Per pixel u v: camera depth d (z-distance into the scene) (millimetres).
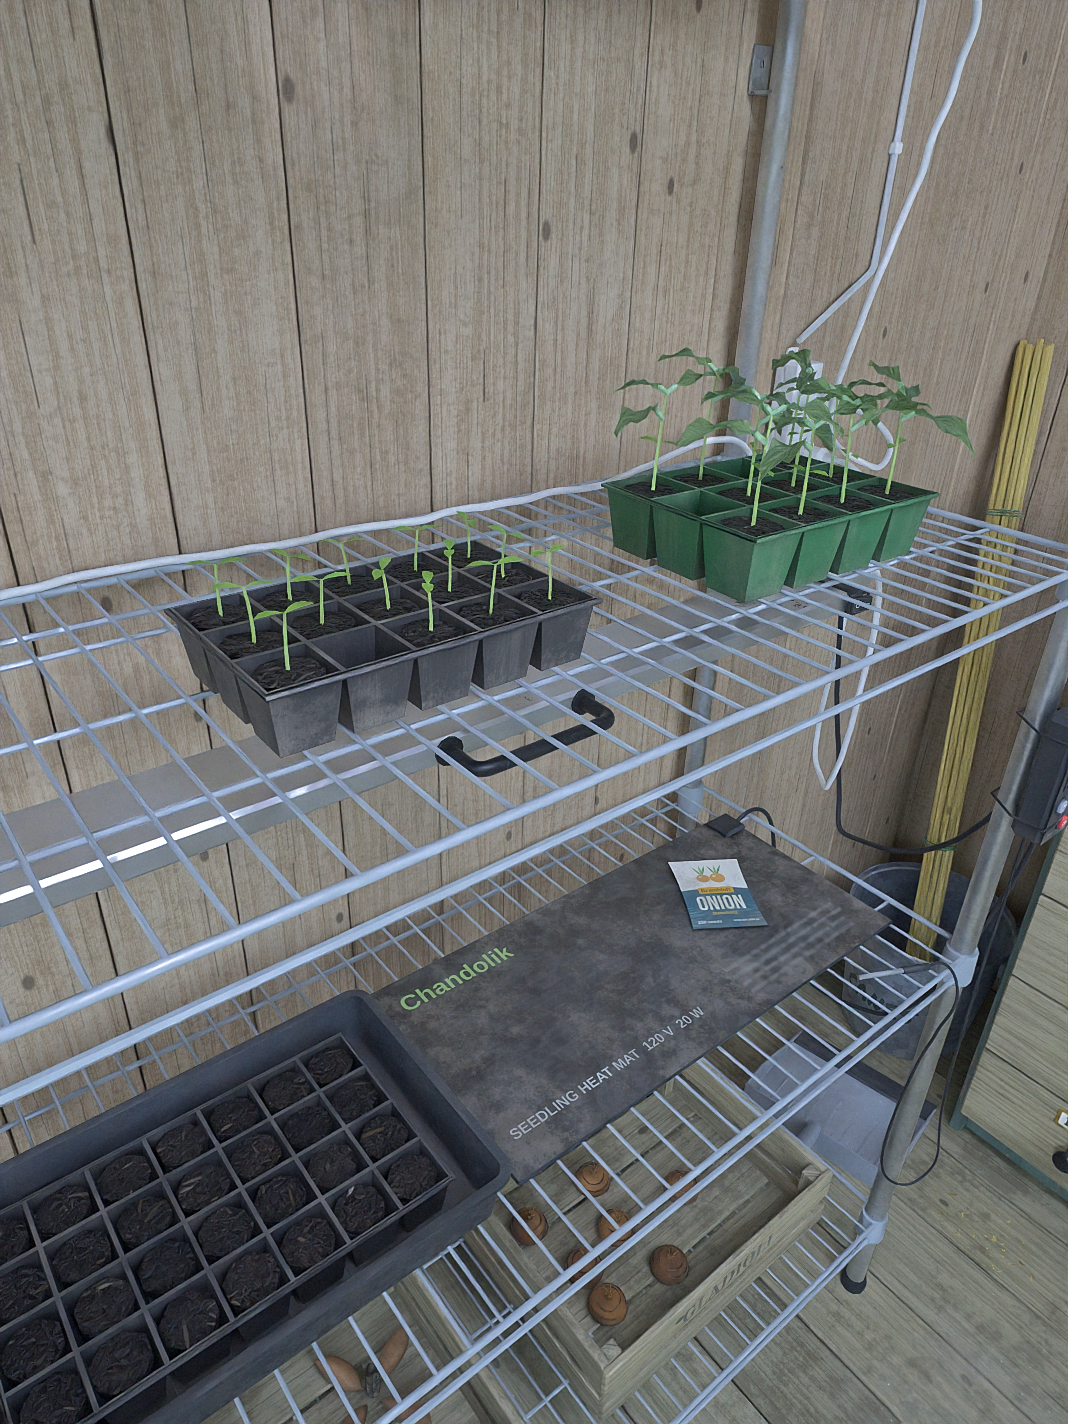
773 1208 1237
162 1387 611
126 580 706
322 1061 812
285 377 748
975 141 1167
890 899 1084
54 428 661
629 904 1058
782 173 929
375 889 1037
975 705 1526
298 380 755
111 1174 714
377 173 729
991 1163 1485
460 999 929
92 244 631
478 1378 978
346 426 797
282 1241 686
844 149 1032
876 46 1000
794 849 1629
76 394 661
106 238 635
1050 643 841
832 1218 1399
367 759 613
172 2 605
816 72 966
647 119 861
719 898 1064
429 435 856
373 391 800
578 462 973
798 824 1602
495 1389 959
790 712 1437
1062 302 1381
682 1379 1205
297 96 673
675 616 829
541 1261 1168
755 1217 1225
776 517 699
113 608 736
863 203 1088
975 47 1098
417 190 754
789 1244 1187
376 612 562
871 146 1056
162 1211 691
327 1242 676
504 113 774
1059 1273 1336
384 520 857
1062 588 815
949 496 1477
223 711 832
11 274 610
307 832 946
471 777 480
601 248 886
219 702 826
